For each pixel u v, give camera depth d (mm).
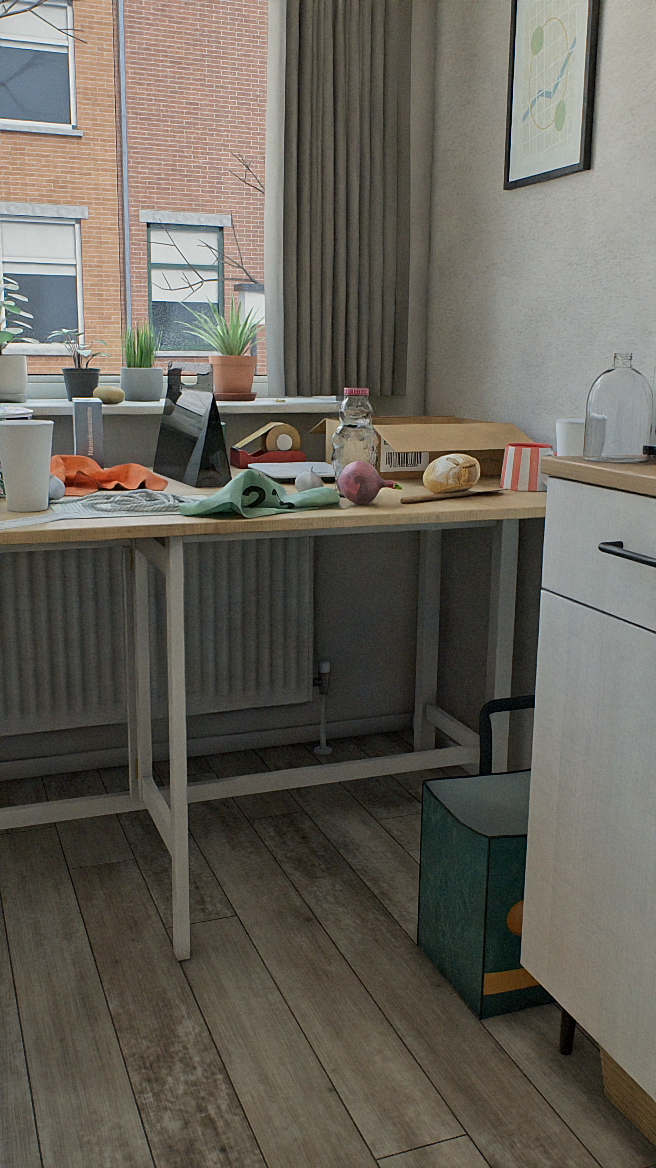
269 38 2282
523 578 2264
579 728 1335
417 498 1788
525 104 2120
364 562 2686
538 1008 1629
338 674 2724
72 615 2321
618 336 1905
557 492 1348
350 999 1646
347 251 2418
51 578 2292
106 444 2394
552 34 2018
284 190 2339
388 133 2402
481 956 1580
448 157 2456
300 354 2423
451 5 2397
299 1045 1535
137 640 1895
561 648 1362
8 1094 1427
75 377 2365
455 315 2473
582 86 1941
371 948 1786
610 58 1876
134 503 1665
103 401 2289
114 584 2345
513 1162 1318
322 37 2298
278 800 2368
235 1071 1478
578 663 1328
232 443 2499
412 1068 1489
